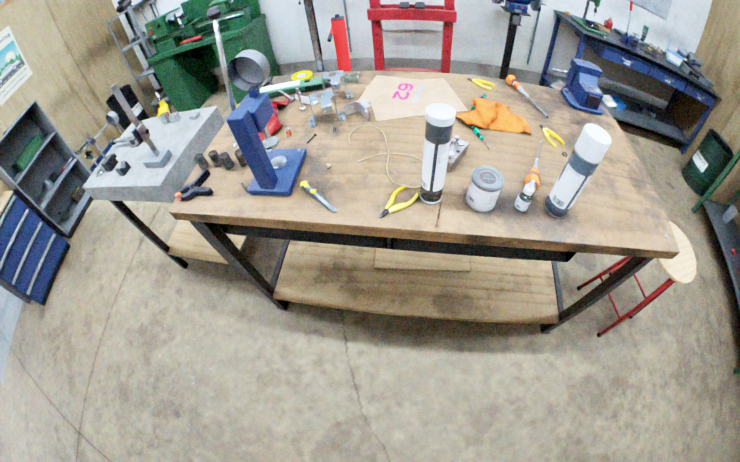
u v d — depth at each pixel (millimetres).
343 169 741
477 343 1296
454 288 1272
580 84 809
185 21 2017
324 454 1066
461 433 1069
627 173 667
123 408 1149
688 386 864
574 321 1276
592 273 1407
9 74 965
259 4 2247
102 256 1801
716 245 1307
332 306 1285
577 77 822
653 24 1431
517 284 1246
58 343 1363
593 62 2109
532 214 616
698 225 1446
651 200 604
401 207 647
